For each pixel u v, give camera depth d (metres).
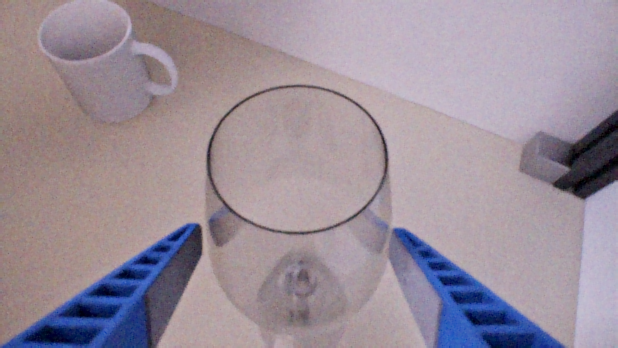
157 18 0.506
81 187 0.391
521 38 0.358
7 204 0.376
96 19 0.397
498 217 0.419
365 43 0.435
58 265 0.355
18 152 0.402
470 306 0.092
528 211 0.426
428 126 0.466
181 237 0.130
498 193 0.433
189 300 0.352
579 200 0.439
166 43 0.488
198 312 0.348
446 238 0.403
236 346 0.339
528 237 0.412
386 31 0.411
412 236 0.138
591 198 0.429
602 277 0.363
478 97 0.434
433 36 0.394
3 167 0.393
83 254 0.362
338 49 0.458
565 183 0.430
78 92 0.383
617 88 0.359
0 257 0.353
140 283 0.098
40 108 0.429
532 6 0.330
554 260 0.402
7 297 0.338
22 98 0.432
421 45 0.408
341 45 0.451
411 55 0.424
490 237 0.408
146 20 0.503
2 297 0.338
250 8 0.459
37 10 0.495
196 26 0.505
